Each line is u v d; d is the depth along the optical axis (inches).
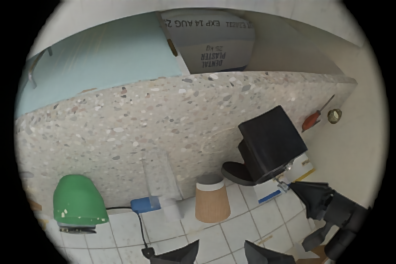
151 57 8.84
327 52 19.93
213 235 24.02
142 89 7.21
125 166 11.10
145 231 22.57
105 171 10.72
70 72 7.37
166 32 12.60
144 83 7.44
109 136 7.96
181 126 9.56
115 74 7.66
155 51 9.25
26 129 4.75
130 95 6.91
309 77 10.99
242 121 11.59
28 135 5.03
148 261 18.61
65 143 6.88
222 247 22.89
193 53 29.94
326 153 24.39
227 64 34.76
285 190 9.09
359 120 16.93
